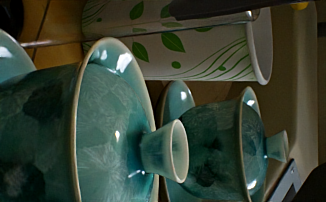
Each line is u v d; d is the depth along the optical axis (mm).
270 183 681
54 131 275
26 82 297
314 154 821
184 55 454
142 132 304
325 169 159
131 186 292
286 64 752
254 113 575
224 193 565
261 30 504
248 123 561
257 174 563
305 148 750
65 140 269
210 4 125
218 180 557
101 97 288
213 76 464
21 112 285
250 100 604
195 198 636
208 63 453
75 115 266
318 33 1094
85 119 280
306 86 803
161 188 549
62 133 272
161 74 473
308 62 840
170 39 452
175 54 455
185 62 457
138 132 301
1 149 283
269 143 571
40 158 276
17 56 354
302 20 817
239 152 539
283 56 759
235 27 435
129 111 298
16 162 280
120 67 328
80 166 275
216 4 124
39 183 277
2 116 288
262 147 568
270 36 502
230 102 572
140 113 308
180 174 305
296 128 707
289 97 727
